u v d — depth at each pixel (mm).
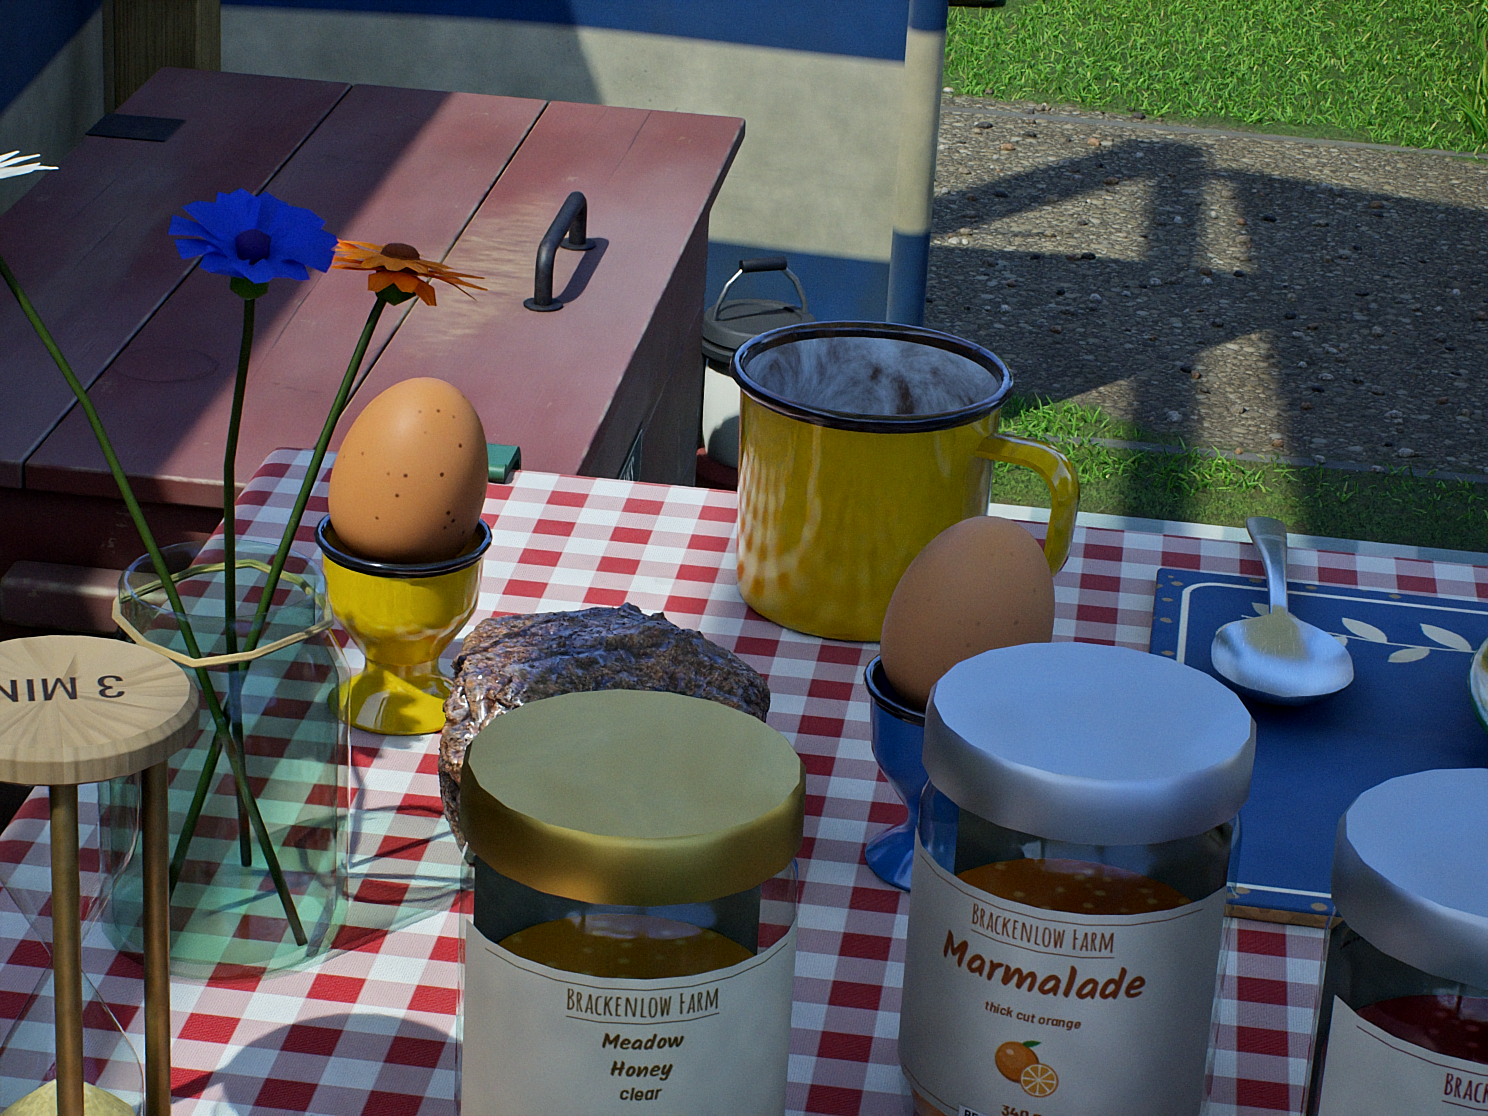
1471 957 719
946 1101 808
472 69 3219
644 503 1171
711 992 746
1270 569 1106
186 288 2317
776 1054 771
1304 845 961
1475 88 4391
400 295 871
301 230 752
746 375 1068
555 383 2192
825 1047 861
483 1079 765
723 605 1099
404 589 983
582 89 3214
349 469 980
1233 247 3890
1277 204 4045
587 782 750
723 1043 753
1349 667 1044
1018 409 3393
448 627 996
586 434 2116
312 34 3205
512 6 3192
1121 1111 797
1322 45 4711
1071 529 1068
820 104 3169
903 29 3128
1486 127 4319
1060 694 802
